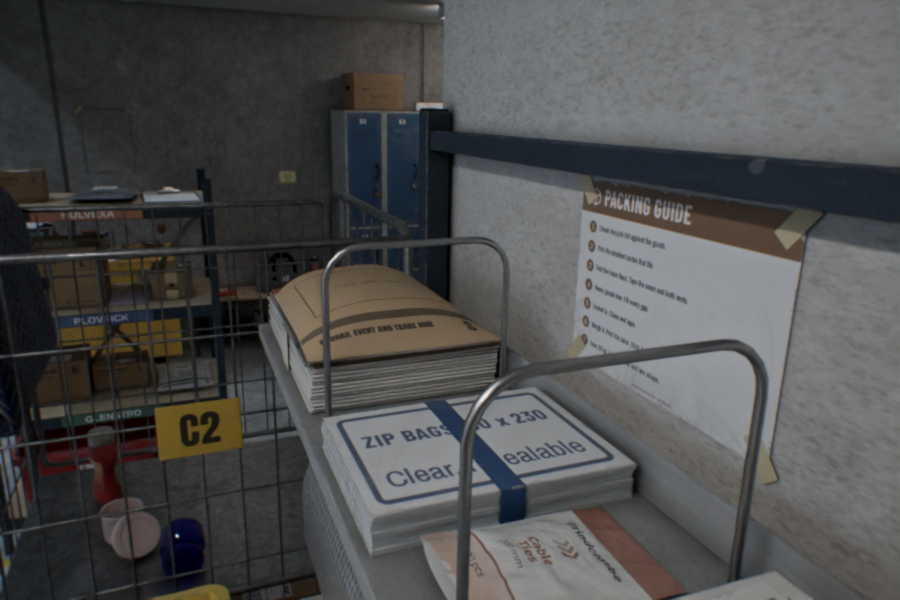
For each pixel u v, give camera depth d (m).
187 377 3.074
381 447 0.636
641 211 0.676
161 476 1.721
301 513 1.573
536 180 0.870
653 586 0.502
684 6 0.602
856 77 0.460
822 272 0.495
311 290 0.944
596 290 0.761
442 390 0.836
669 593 0.496
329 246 1.203
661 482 0.601
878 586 0.478
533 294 0.903
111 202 2.742
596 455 0.629
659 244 0.655
